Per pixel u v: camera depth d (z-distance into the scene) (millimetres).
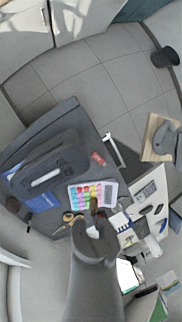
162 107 1173
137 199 590
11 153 275
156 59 811
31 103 931
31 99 915
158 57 761
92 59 849
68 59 813
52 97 951
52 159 148
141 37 741
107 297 53
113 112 1115
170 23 316
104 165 335
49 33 434
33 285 190
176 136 235
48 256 368
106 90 1010
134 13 385
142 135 1280
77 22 406
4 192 318
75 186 341
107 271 92
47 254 373
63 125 276
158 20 385
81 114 273
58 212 390
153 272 1104
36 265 280
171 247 1306
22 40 361
